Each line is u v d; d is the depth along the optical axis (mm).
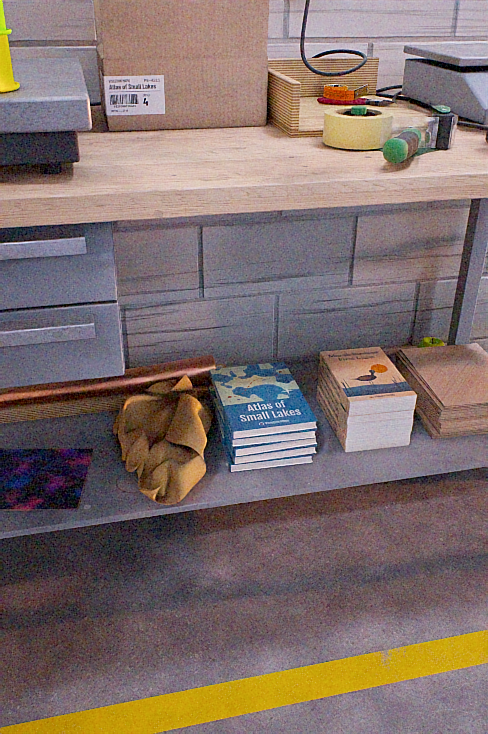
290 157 1089
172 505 1404
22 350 1044
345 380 1575
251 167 1032
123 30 1166
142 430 1516
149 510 1390
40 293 1008
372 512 1711
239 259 1781
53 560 1563
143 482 1449
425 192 1015
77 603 1458
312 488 1460
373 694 1281
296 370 1881
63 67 1161
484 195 1039
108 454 1549
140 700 1265
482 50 1422
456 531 1655
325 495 1764
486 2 1614
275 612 1442
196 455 1463
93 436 1608
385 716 1243
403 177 996
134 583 1507
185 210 946
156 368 1740
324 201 986
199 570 1541
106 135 1220
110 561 1562
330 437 1612
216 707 1255
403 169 1029
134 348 1836
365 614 1439
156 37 1183
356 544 1615
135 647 1365
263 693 1280
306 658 1346
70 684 1293
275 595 1481
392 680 1305
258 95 1271
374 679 1307
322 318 1924
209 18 1184
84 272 1008
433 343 1902
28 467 1504
